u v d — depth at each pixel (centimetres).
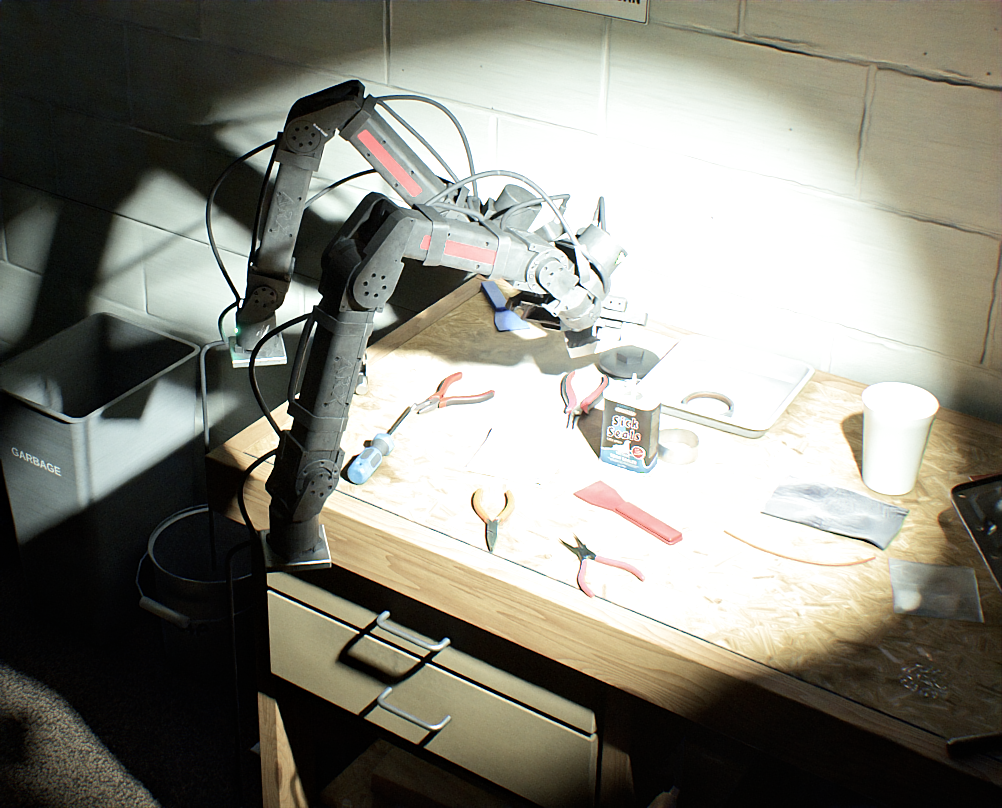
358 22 289.8
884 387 228.1
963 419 243.4
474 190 253.2
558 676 216.1
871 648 199.4
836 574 212.1
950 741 183.1
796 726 192.9
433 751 236.2
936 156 236.0
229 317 336.8
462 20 276.4
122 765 315.0
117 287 354.4
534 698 220.2
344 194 306.1
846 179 245.7
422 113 288.5
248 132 315.2
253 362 213.8
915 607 206.0
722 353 258.7
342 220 308.8
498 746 227.8
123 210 344.4
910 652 198.7
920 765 184.5
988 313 240.0
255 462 215.7
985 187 233.5
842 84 240.7
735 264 262.1
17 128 355.5
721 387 252.2
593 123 268.3
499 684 223.3
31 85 347.5
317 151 246.1
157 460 339.6
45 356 344.1
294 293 323.3
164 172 332.9
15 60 347.8
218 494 240.8
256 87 309.8
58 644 346.4
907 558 214.7
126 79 330.0
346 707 244.3
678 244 267.1
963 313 242.2
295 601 243.4
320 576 237.3
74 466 323.0
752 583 210.9
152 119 329.5
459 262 208.8
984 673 195.1
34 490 335.1
